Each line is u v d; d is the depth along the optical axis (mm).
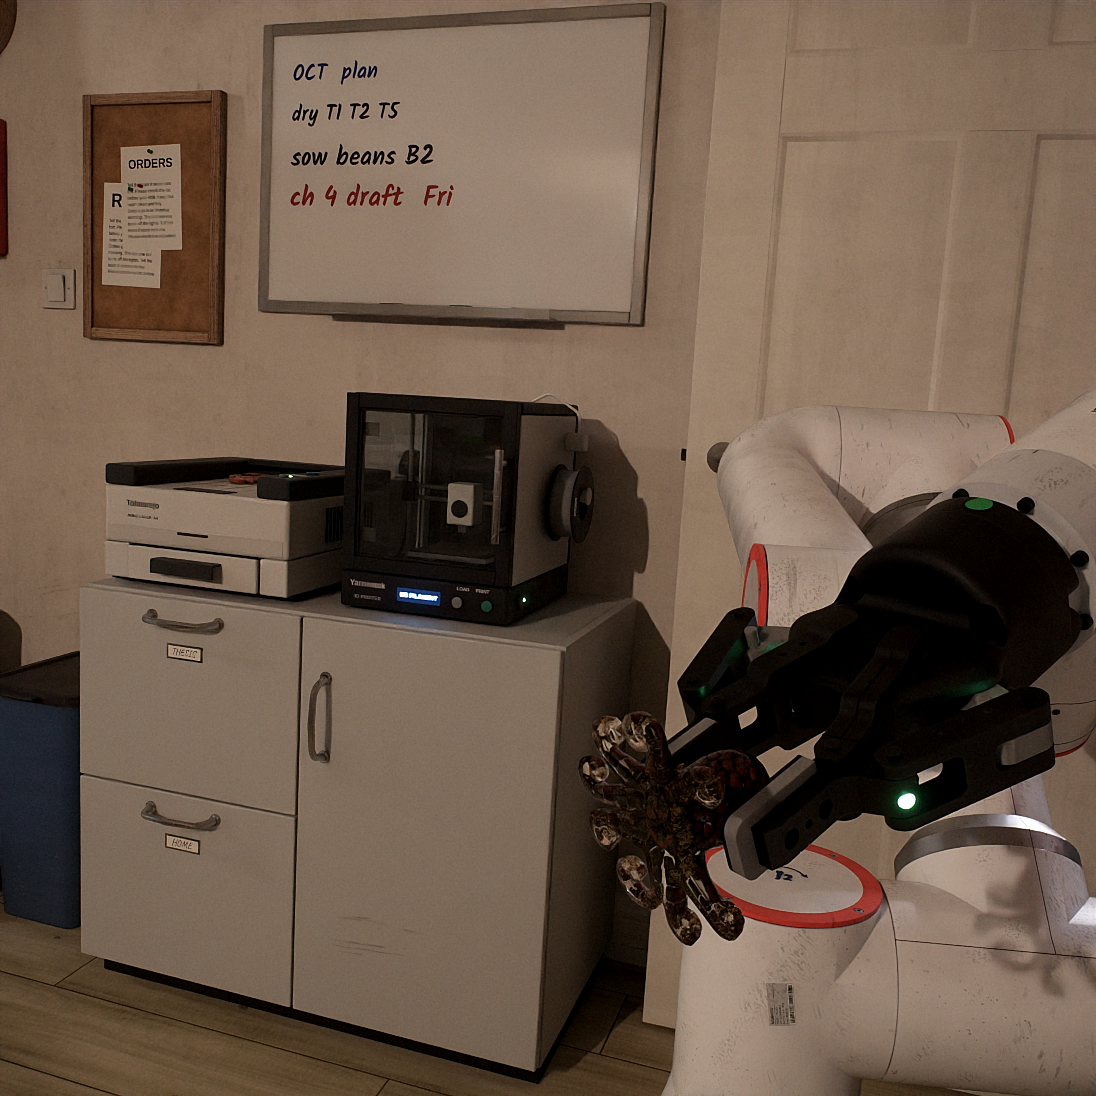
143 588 1762
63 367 2306
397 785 1617
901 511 822
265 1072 1646
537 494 1690
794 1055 594
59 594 2381
